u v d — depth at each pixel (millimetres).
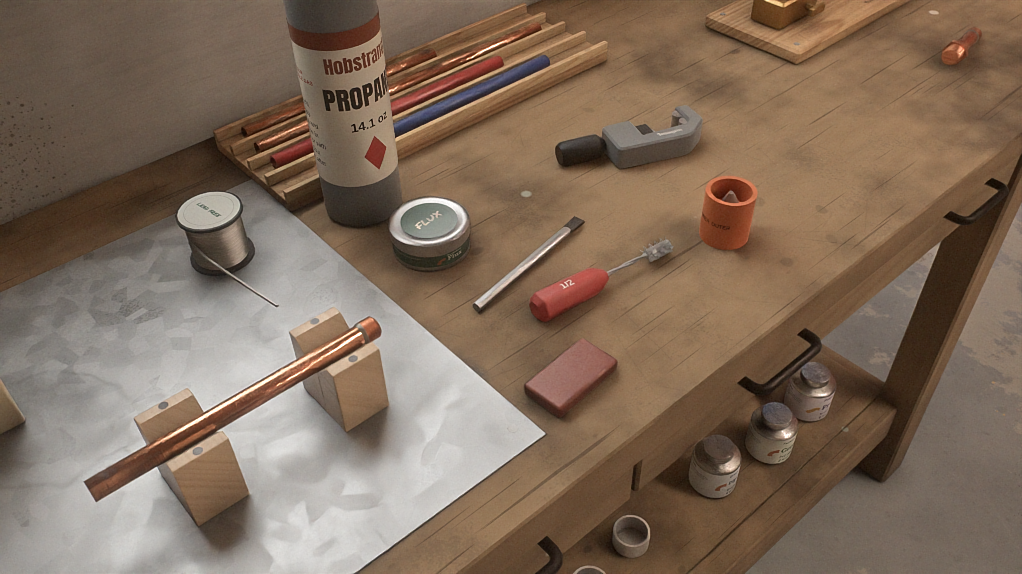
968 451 1694
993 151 903
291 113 949
